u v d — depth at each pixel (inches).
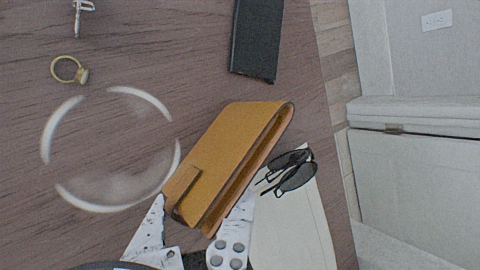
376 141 52.49
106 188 8.81
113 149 8.82
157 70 9.32
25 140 7.64
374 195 57.65
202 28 10.02
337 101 56.80
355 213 62.93
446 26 43.35
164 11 9.28
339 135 57.91
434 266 15.77
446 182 43.87
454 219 44.84
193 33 9.86
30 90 7.61
